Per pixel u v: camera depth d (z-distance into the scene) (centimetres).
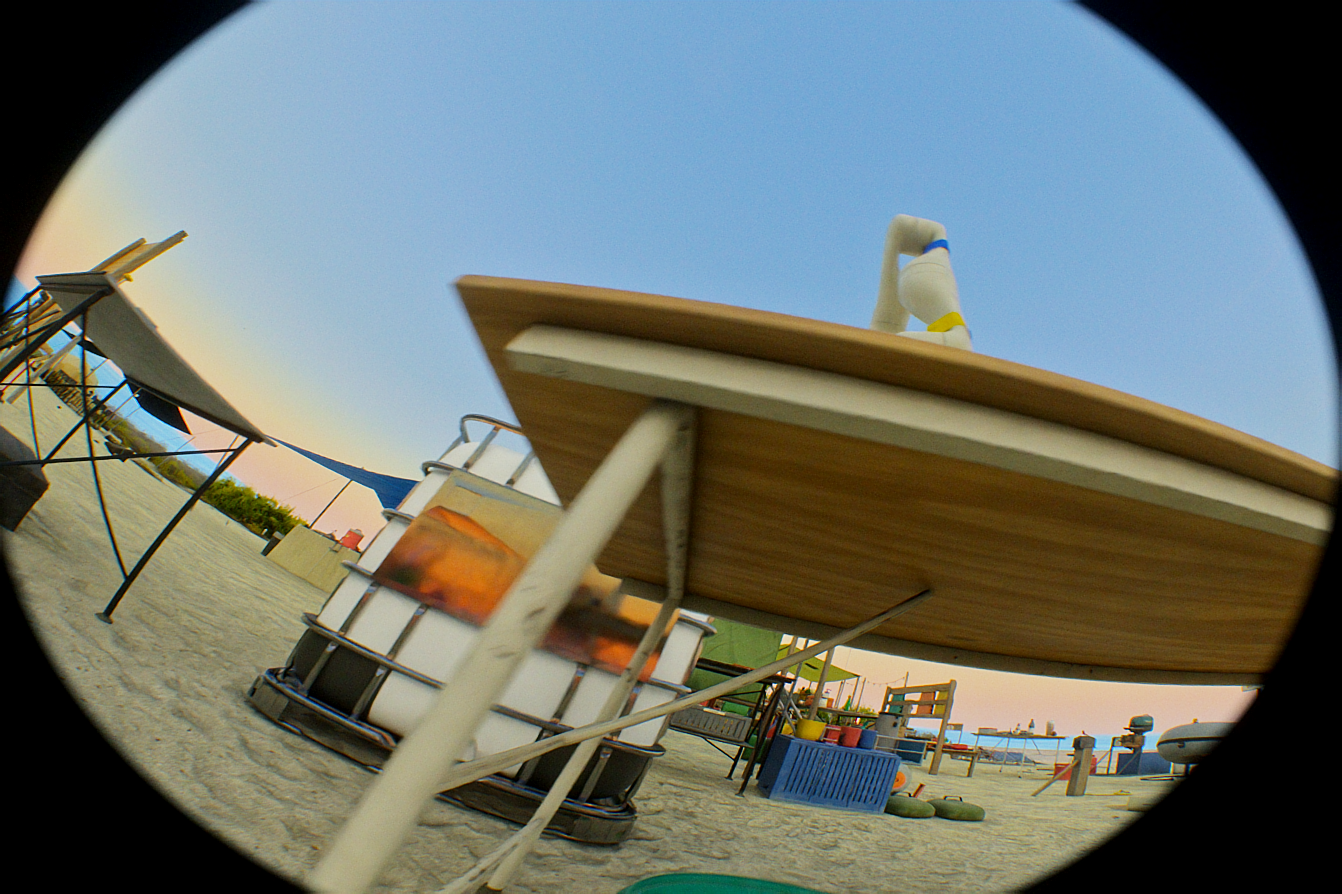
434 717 15.2
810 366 25.4
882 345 22.6
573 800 81.2
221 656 96.7
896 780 223.2
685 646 113.9
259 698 76.2
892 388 24.2
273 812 38.4
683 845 85.7
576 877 54.1
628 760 91.1
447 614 102.6
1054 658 62.7
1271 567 23.7
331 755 72.6
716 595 75.8
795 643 277.0
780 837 105.9
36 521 78.6
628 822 80.3
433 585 105.0
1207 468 19.3
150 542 179.9
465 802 77.7
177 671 68.0
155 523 247.5
